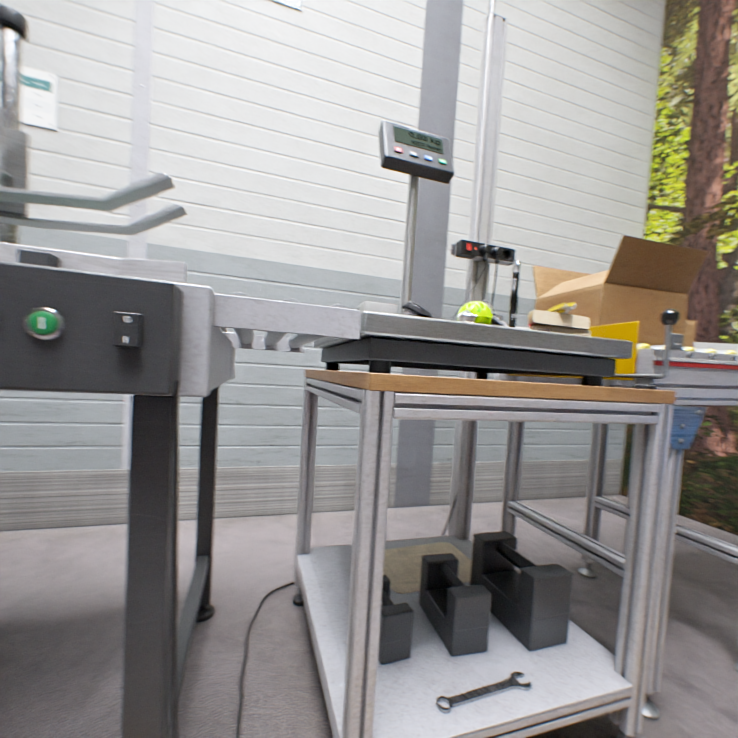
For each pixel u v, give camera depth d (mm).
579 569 1447
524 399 586
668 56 2338
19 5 1402
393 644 722
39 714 743
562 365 730
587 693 680
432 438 2053
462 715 621
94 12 1473
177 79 1575
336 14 1757
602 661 762
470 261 1391
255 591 1192
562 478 2357
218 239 1662
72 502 1553
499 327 657
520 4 2054
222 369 740
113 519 1604
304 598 956
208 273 1660
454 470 1438
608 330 855
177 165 1595
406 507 2030
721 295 2018
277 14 1678
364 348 638
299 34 1712
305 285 1793
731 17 2029
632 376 797
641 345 807
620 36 2280
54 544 1410
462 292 2056
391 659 722
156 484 431
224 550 1442
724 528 1962
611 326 848
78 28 1461
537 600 772
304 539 1138
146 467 426
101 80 1494
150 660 441
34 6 1415
